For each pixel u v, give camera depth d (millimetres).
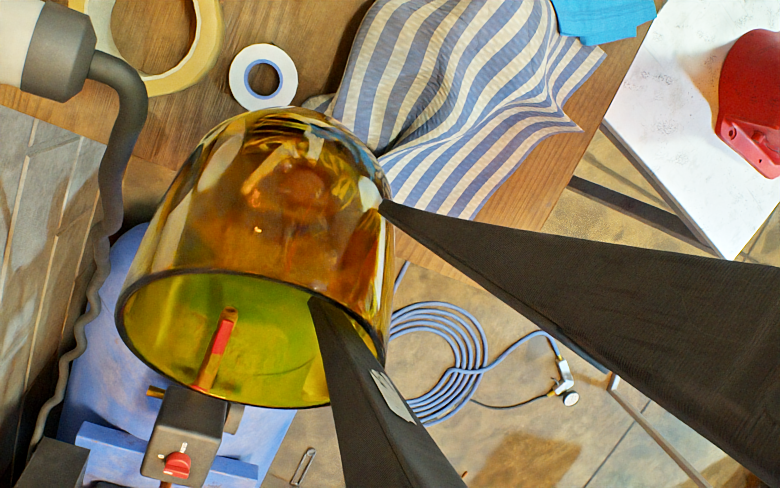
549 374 1675
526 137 422
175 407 610
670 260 55
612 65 415
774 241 1649
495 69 332
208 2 304
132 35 344
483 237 88
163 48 352
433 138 356
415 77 352
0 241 600
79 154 798
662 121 557
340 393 97
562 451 1844
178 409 609
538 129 415
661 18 509
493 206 447
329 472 1672
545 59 336
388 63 345
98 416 791
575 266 66
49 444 698
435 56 325
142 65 353
